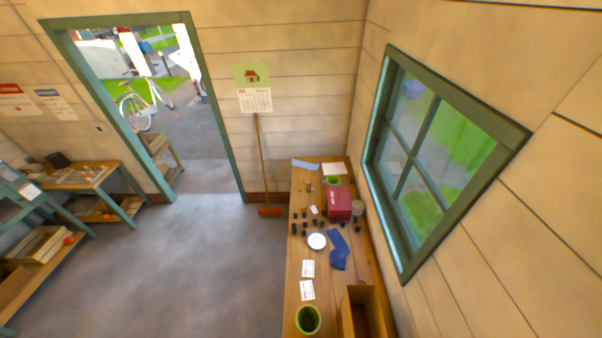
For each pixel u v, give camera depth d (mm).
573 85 335
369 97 1371
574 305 337
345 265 1236
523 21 409
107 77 7557
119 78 7571
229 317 1825
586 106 320
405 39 879
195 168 3422
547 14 368
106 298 1986
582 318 327
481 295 516
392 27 1005
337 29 1473
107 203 2221
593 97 312
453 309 616
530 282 403
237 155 2267
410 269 842
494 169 462
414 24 807
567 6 341
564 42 345
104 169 2205
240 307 1880
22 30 1526
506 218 449
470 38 538
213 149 3827
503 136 440
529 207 403
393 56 970
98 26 1492
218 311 1864
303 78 1704
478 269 524
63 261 2291
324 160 1998
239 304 1898
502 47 452
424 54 743
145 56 7239
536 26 386
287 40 1526
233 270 2134
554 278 364
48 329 1817
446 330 648
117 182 2607
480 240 516
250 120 1976
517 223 426
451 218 601
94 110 1946
